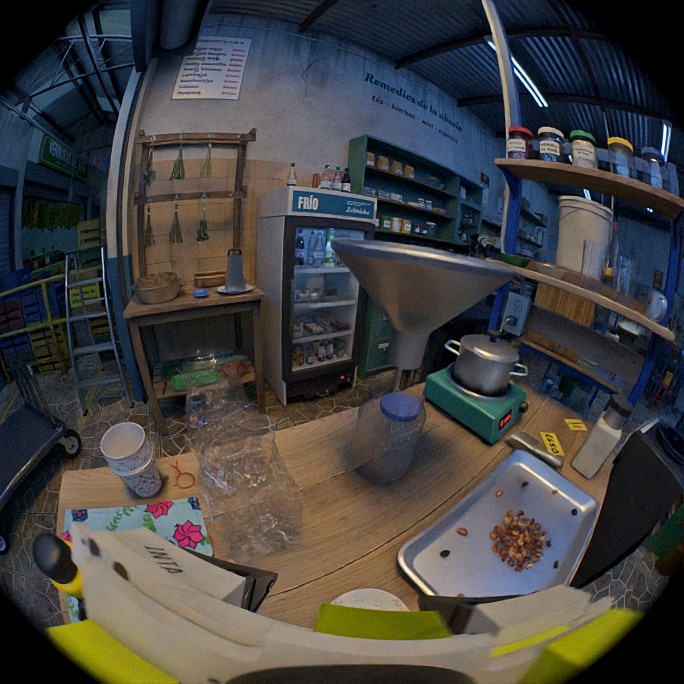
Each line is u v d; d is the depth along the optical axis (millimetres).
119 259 1272
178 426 1531
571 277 507
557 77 823
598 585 357
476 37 831
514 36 570
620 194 288
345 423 532
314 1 714
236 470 392
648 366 322
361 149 1759
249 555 256
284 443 466
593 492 291
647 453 266
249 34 961
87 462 1025
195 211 1551
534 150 488
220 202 1617
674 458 175
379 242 389
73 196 2817
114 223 1163
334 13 884
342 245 248
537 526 265
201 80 1060
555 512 283
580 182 373
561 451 421
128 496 286
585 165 318
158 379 1534
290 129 1600
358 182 1884
